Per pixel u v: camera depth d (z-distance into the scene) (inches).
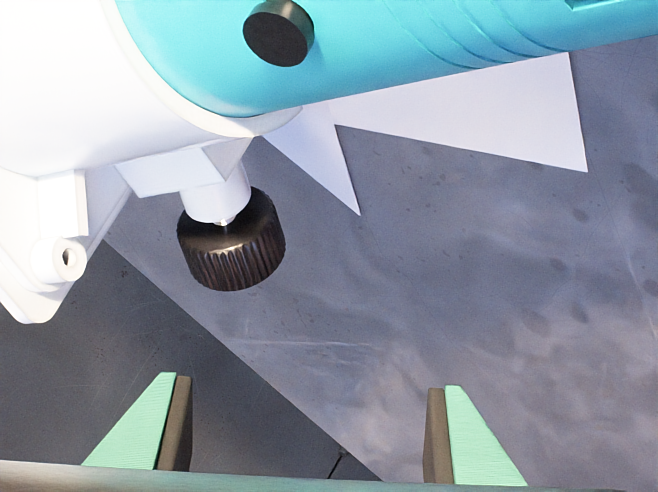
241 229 14.65
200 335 71.95
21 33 11.86
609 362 17.03
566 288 16.46
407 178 16.38
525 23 10.09
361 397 20.01
